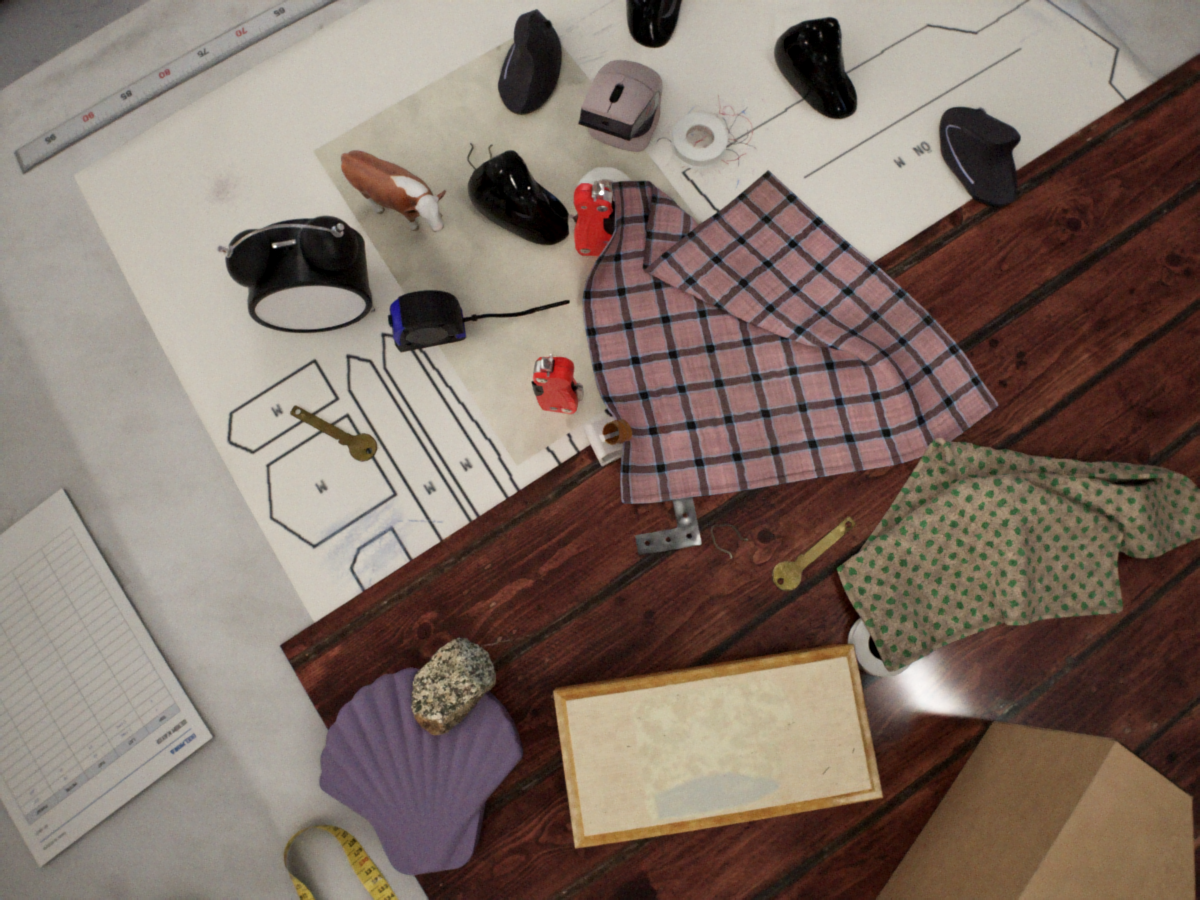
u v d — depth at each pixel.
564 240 0.904
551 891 0.758
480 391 0.867
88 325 0.888
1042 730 0.691
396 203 0.850
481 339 0.879
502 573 0.823
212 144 0.935
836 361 0.867
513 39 0.961
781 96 0.943
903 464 0.845
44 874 0.763
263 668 0.807
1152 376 0.864
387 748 0.737
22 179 0.930
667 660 0.804
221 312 0.889
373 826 0.724
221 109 0.945
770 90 0.945
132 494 0.846
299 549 0.833
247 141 0.935
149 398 0.869
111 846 0.770
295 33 0.968
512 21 0.968
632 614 0.814
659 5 0.931
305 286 0.769
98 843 0.770
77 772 0.781
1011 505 0.790
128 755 0.785
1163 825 0.570
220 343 0.881
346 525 0.838
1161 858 0.567
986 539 0.807
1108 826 0.571
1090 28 0.966
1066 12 0.971
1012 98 0.943
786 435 0.850
